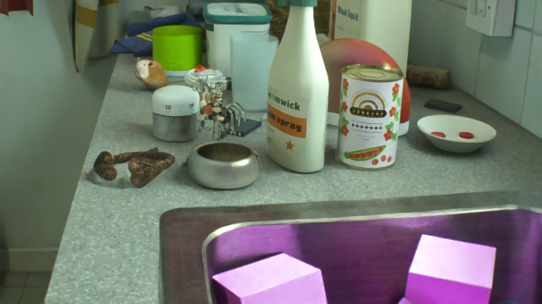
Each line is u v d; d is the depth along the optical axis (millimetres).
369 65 754
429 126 828
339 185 671
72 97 1914
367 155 709
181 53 1093
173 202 616
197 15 1550
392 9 923
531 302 623
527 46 863
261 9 1145
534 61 845
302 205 612
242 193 644
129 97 966
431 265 545
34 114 1907
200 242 537
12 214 1987
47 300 441
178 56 1093
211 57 1084
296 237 587
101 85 1919
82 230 550
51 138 1939
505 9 881
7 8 1734
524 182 688
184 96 773
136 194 630
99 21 1814
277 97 705
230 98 981
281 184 669
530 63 856
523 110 876
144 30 1323
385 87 687
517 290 635
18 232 2008
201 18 1563
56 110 1916
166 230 551
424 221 608
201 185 659
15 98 1883
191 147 767
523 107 876
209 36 1074
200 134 814
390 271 614
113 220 572
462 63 1071
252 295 490
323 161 710
